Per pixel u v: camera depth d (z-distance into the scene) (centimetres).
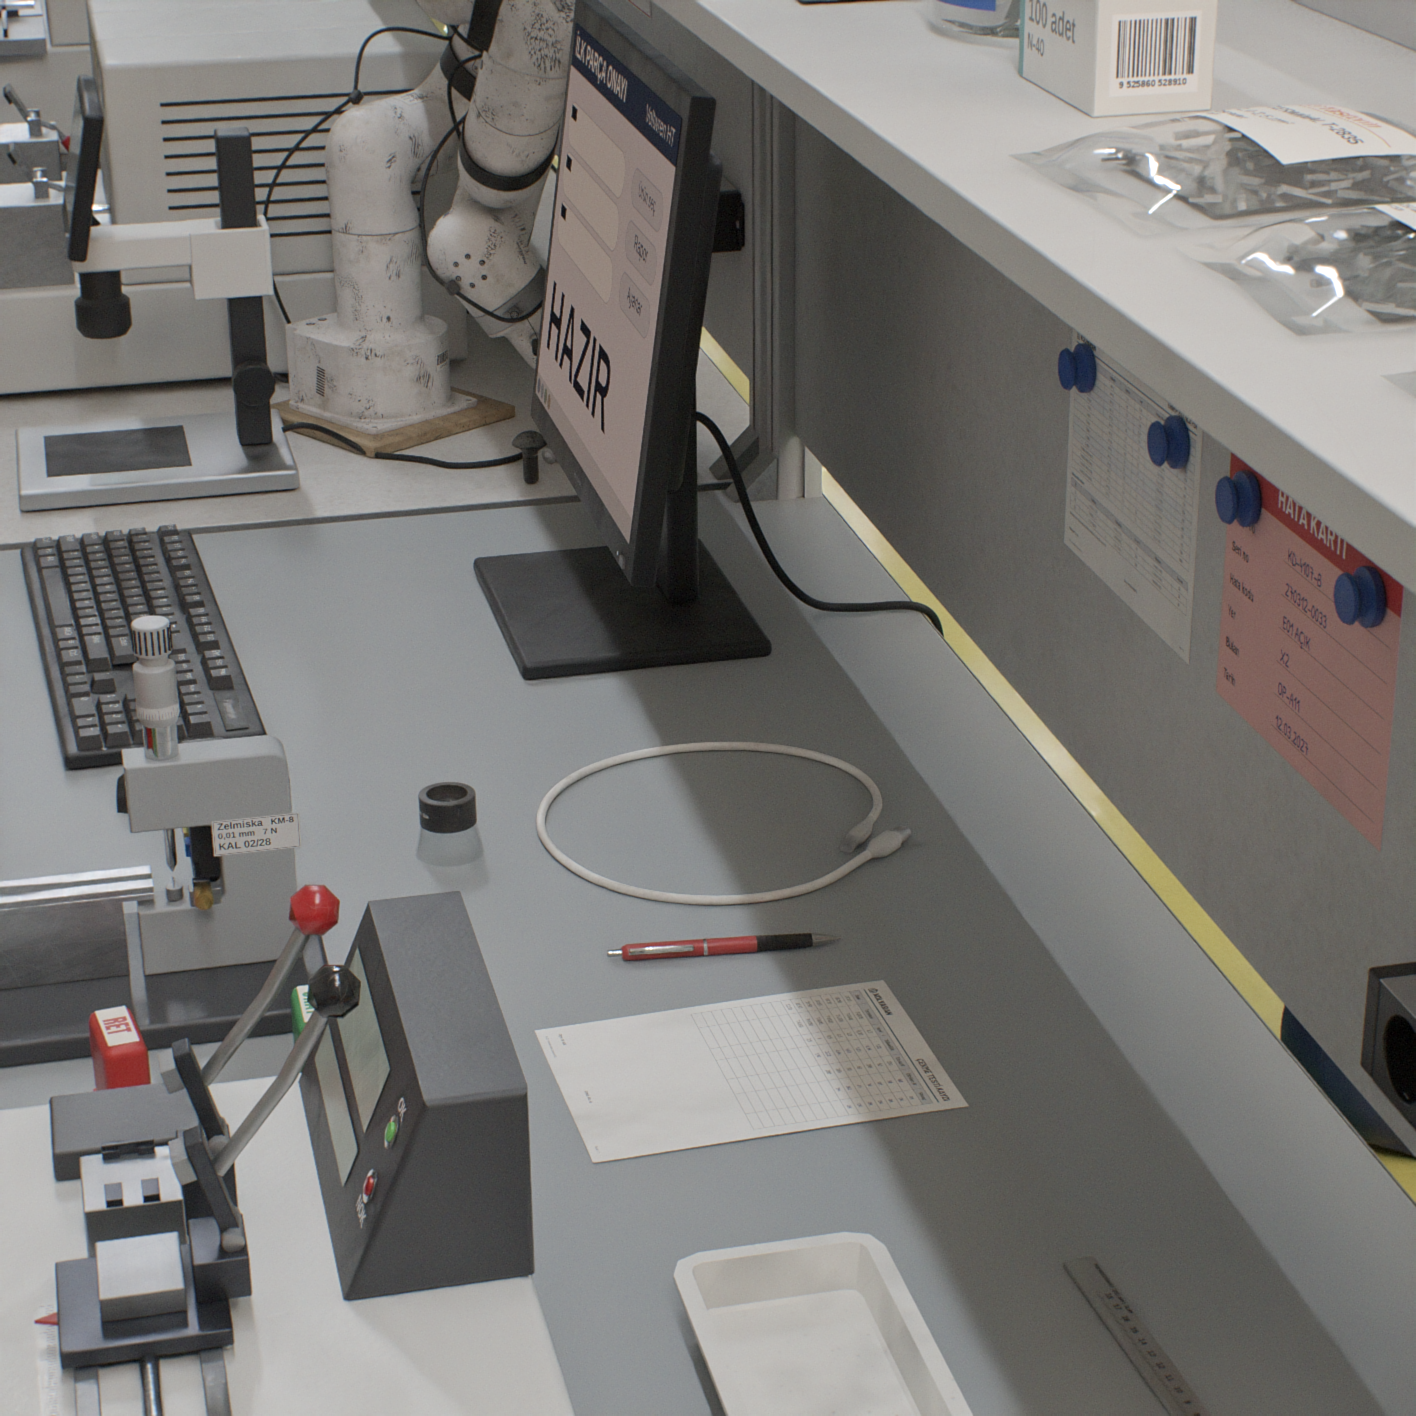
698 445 266.7
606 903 182.1
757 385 255.5
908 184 108.6
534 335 261.0
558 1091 161.2
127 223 275.6
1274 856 156.3
